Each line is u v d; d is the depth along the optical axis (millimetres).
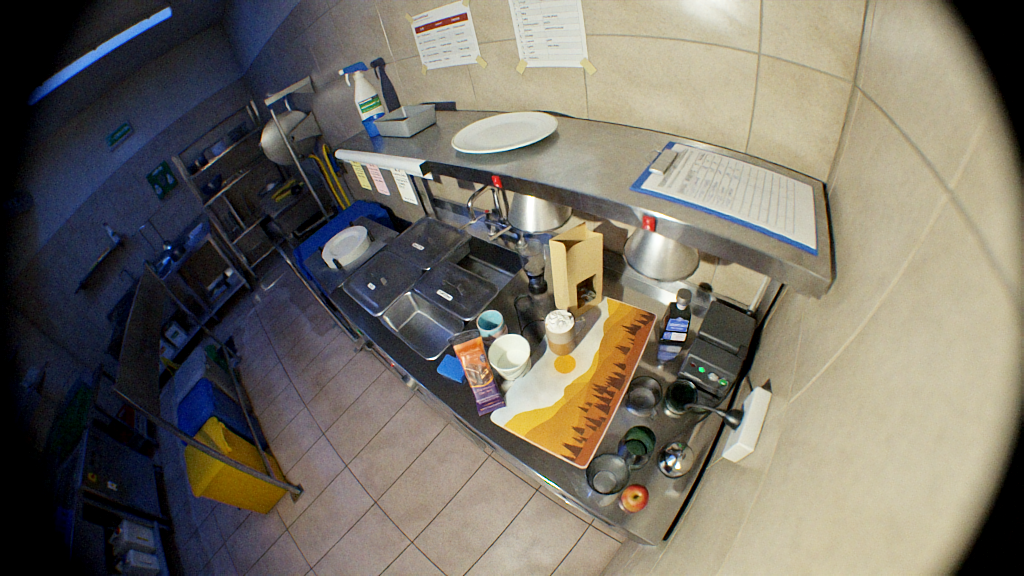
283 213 2335
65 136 955
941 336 91
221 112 2415
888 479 95
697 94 564
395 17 873
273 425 1856
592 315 991
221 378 1768
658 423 733
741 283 804
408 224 2021
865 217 261
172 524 1235
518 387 874
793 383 374
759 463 354
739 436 430
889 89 181
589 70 682
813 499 173
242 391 2010
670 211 456
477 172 659
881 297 190
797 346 423
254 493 1292
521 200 728
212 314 2687
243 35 1733
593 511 633
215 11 1524
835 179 414
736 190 462
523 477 1477
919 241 135
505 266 1361
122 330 1737
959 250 83
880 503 91
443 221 1493
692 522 489
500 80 863
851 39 257
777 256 360
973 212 70
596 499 642
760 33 381
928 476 64
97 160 1352
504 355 946
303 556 1225
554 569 1140
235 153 2779
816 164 469
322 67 1369
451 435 1690
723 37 437
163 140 1958
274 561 1180
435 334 1175
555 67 731
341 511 1427
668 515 578
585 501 644
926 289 118
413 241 1416
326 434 1777
